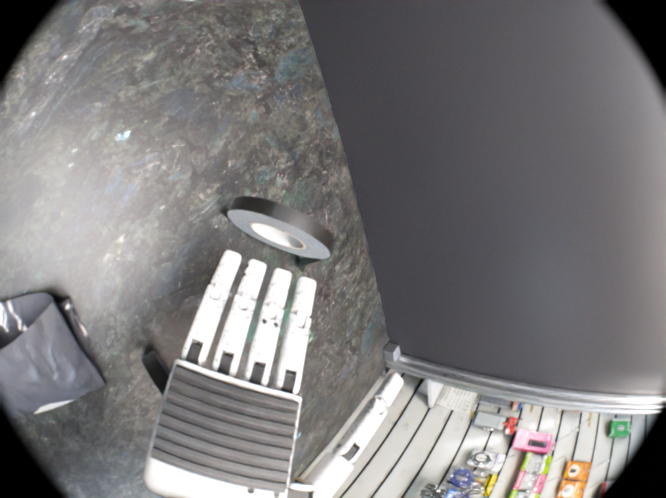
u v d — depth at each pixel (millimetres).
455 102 260
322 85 347
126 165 178
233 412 117
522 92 204
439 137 296
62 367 111
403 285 456
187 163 223
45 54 83
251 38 248
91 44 118
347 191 409
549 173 227
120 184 176
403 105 301
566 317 278
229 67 237
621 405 204
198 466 90
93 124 146
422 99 282
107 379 165
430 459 790
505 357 383
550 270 274
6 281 92
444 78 251
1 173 81
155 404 201
